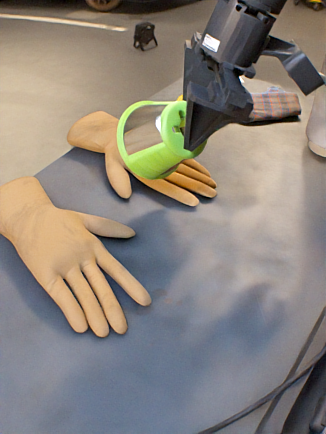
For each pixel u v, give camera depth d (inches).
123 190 18.77
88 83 110.68
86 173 20.54
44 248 14.54
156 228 17.48
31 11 192.86
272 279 15.32
